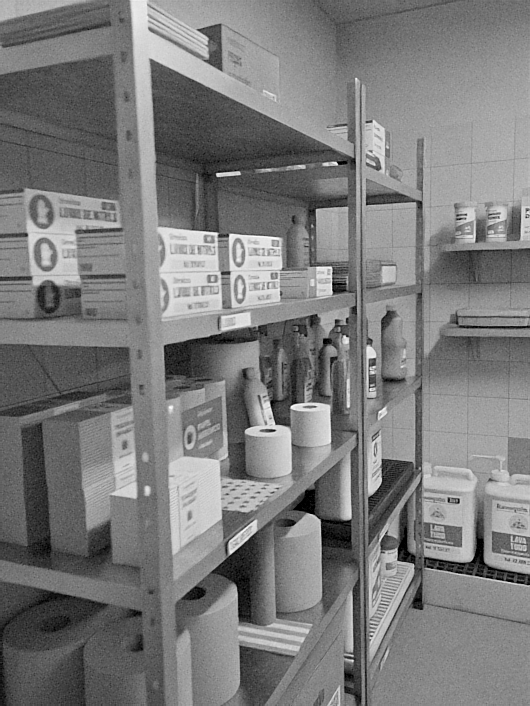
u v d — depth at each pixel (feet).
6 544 3.834
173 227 6.311
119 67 2.907
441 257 10.140
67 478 3.614
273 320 4.337
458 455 10.405
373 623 7.631
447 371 10.314
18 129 4.530
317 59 9.697
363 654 6.481
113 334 3.124
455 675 7.740
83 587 3.399
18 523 3.806
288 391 8.016
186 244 3.579
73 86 3.822
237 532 3.940
